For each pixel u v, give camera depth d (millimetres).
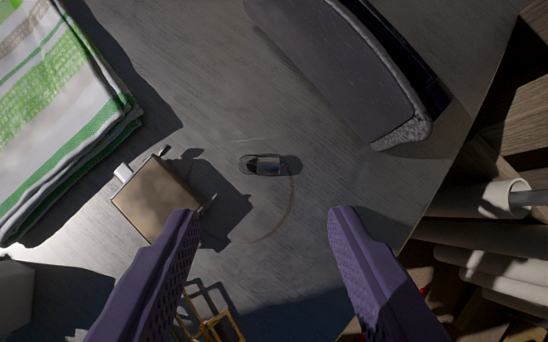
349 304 231
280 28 198
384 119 177
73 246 224
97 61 221
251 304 227
